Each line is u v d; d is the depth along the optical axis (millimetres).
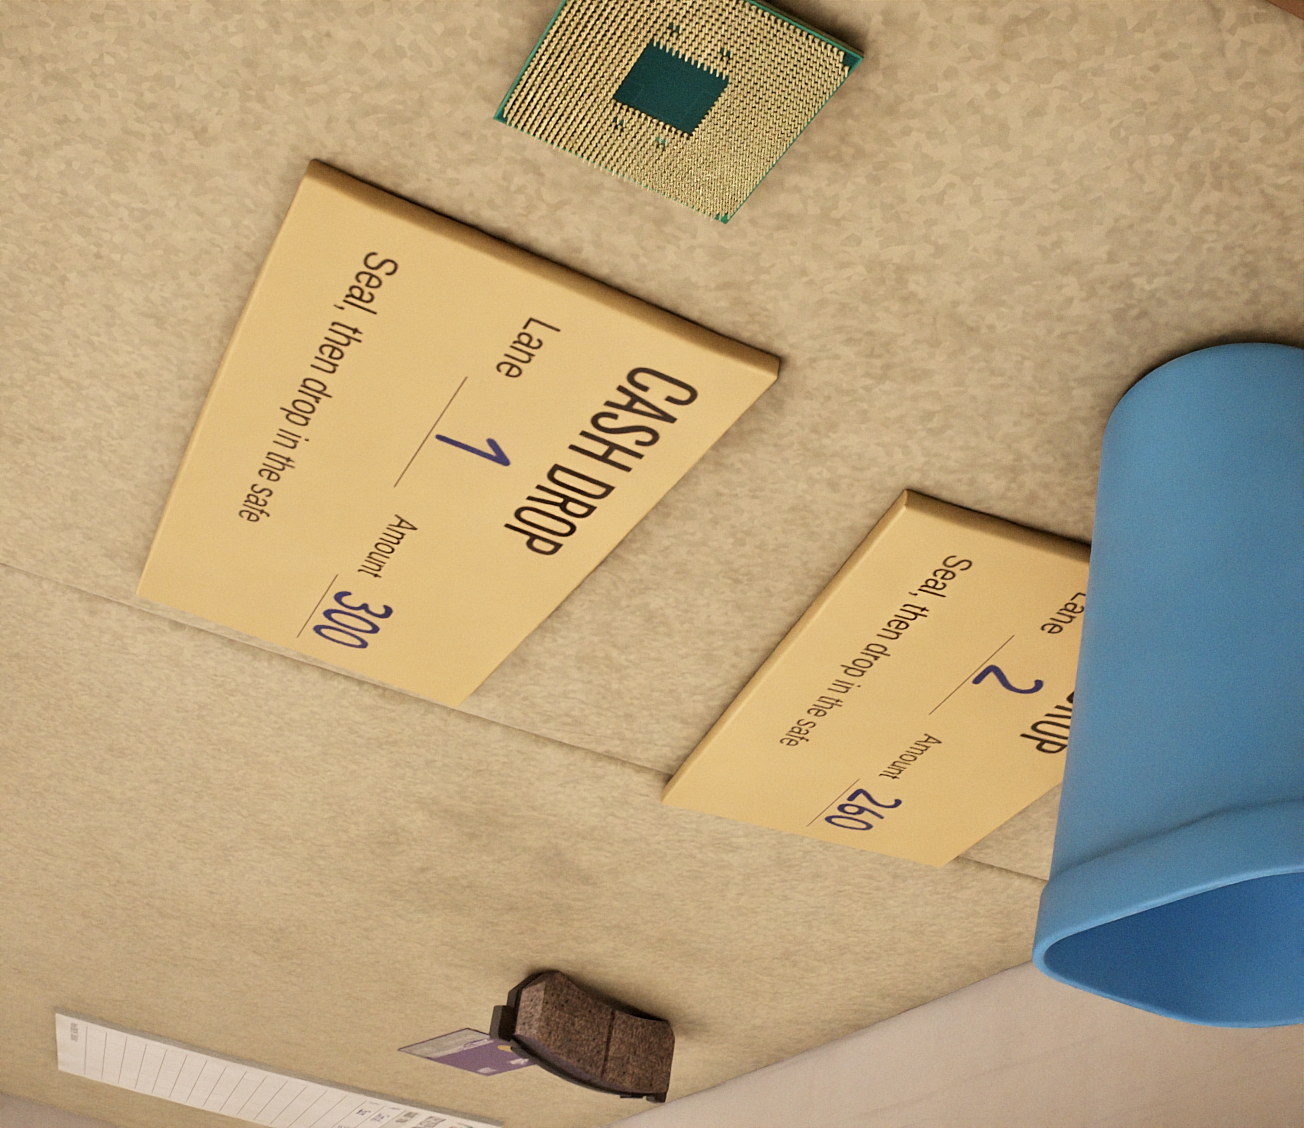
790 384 274
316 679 405
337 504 320
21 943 719
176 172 248
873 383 271
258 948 643
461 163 239
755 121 216
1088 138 216
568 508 309
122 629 397
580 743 414
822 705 366
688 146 222
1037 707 352
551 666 379
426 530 323
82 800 518
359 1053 793
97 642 406
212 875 565
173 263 268
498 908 544
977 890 468
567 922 546
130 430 316
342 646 375
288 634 373
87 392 306
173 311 280
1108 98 209
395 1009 696
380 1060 800
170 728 449
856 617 329
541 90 216
